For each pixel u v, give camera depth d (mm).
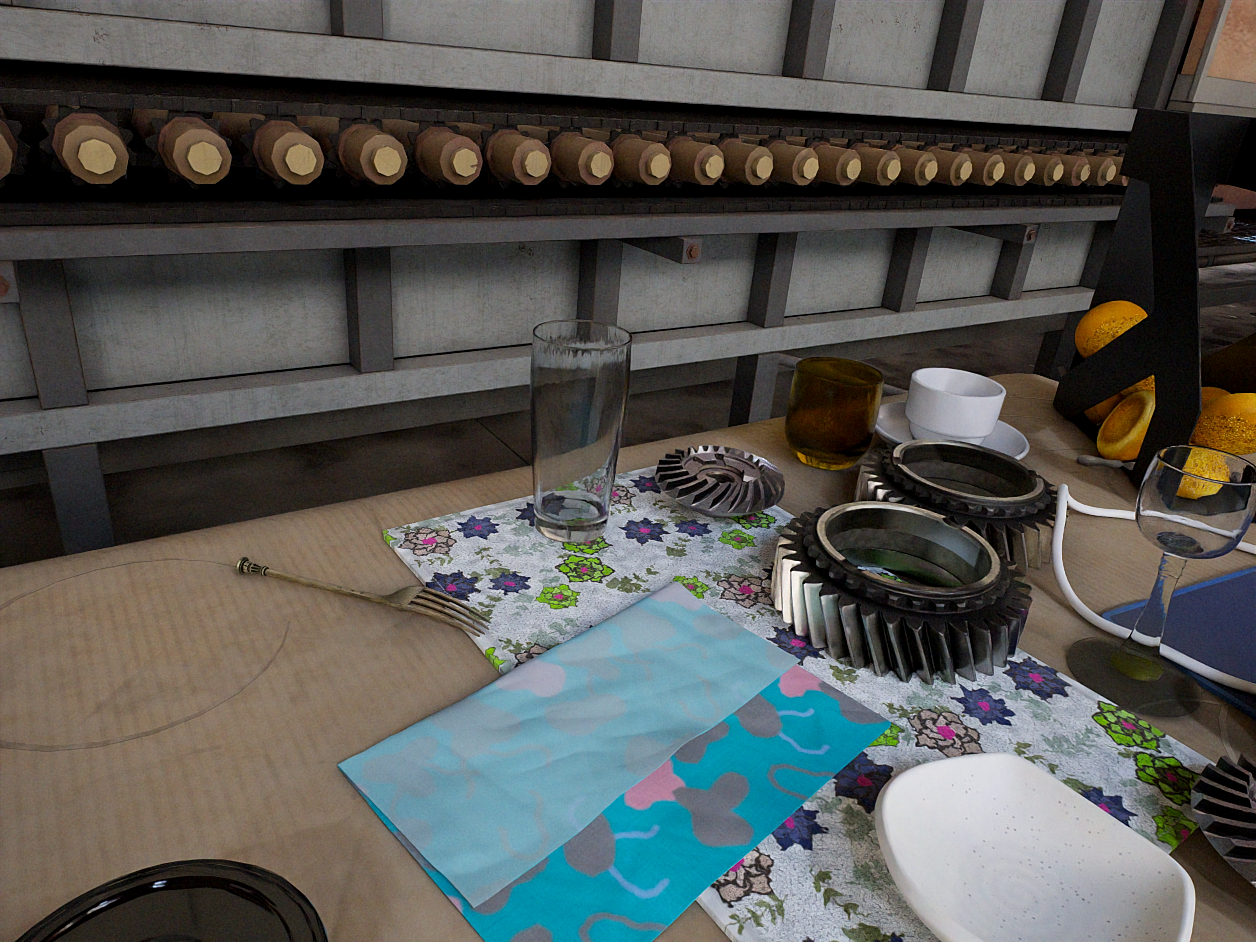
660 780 412
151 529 2028
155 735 419
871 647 494
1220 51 2431
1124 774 444
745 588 575
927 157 1557
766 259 1920
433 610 531
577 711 449
